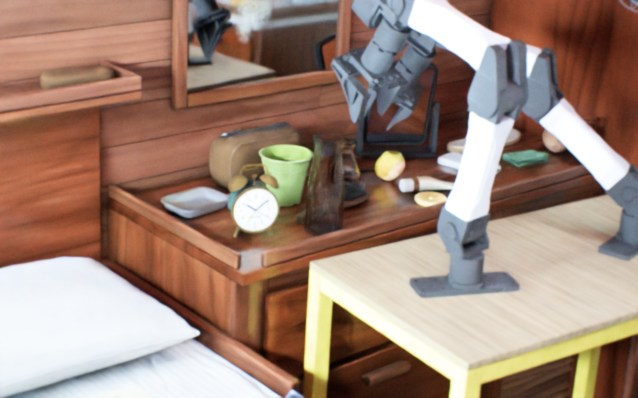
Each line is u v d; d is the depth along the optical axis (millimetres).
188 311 2408
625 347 3104
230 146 2622
